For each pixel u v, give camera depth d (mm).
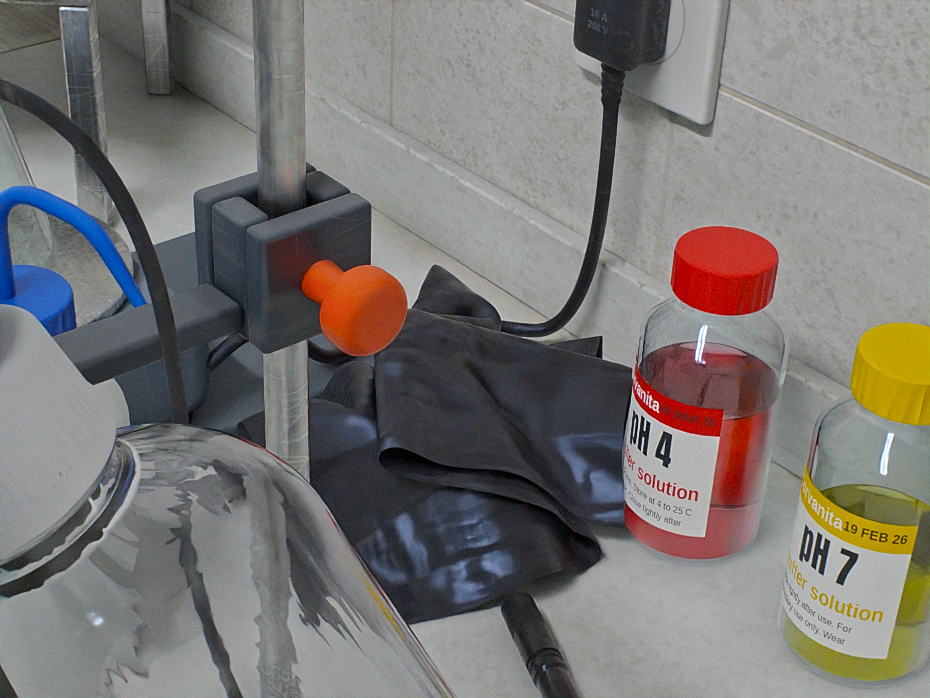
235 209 407
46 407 192
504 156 858
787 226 719
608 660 642
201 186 961
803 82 686
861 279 697
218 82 1036
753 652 650
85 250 737
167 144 1005
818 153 692
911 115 649
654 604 671
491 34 834
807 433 732
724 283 628
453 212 886
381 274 397
